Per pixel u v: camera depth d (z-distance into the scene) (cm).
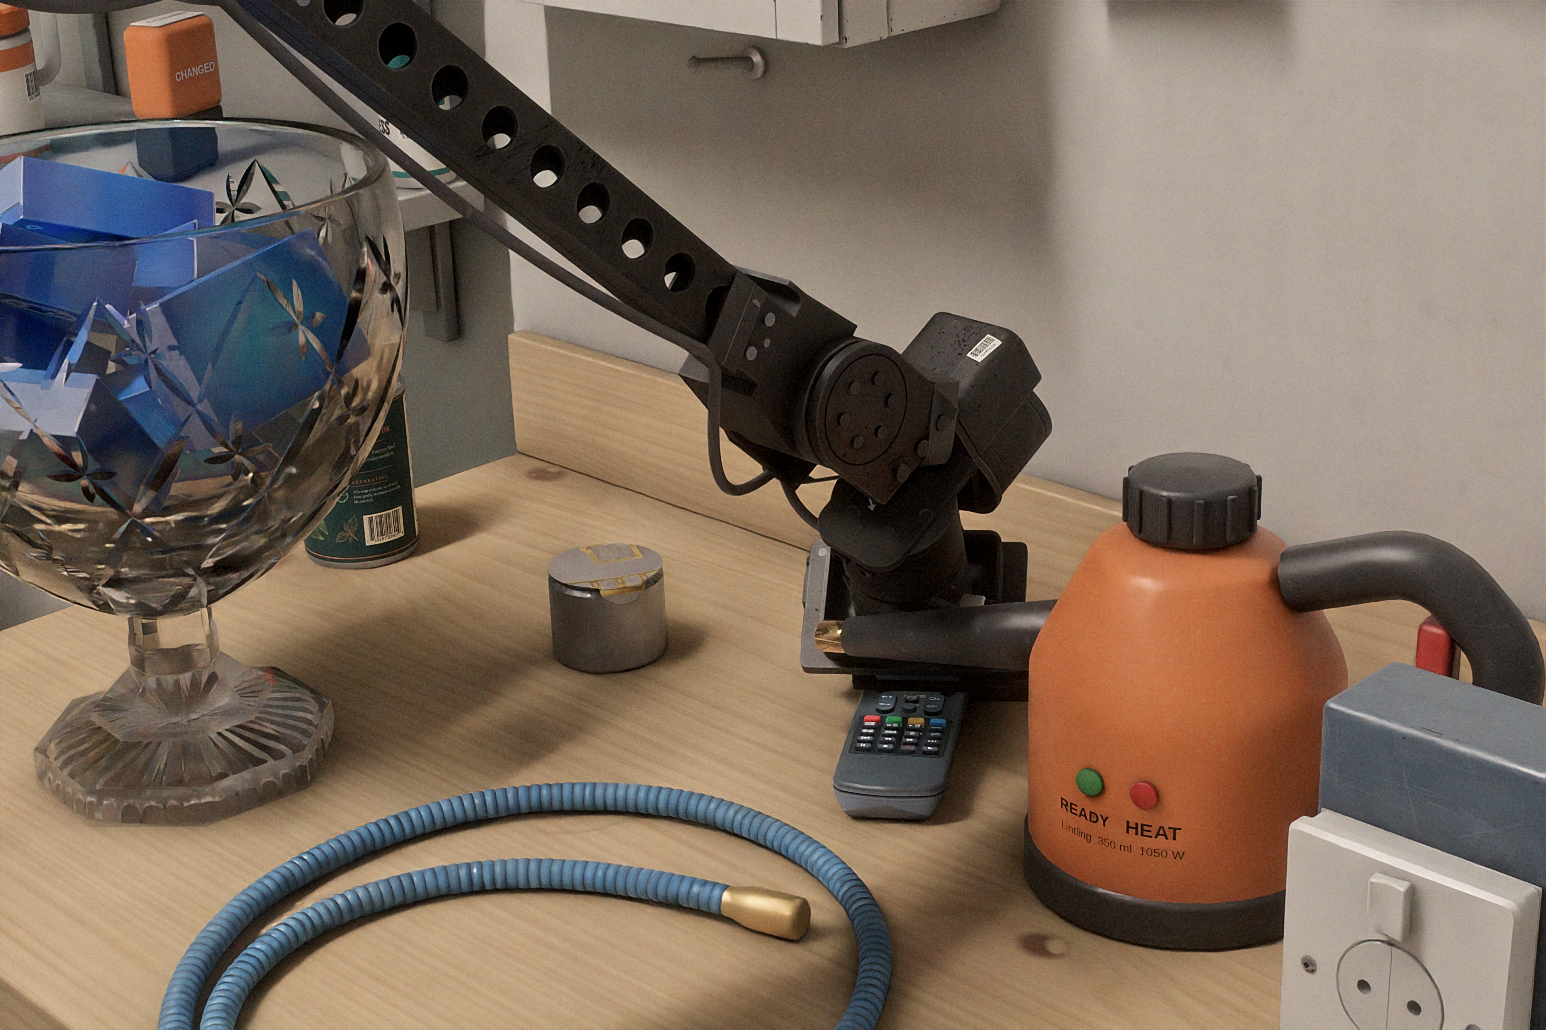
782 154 135.5
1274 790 97.6
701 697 123.5
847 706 121.9
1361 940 81.5
